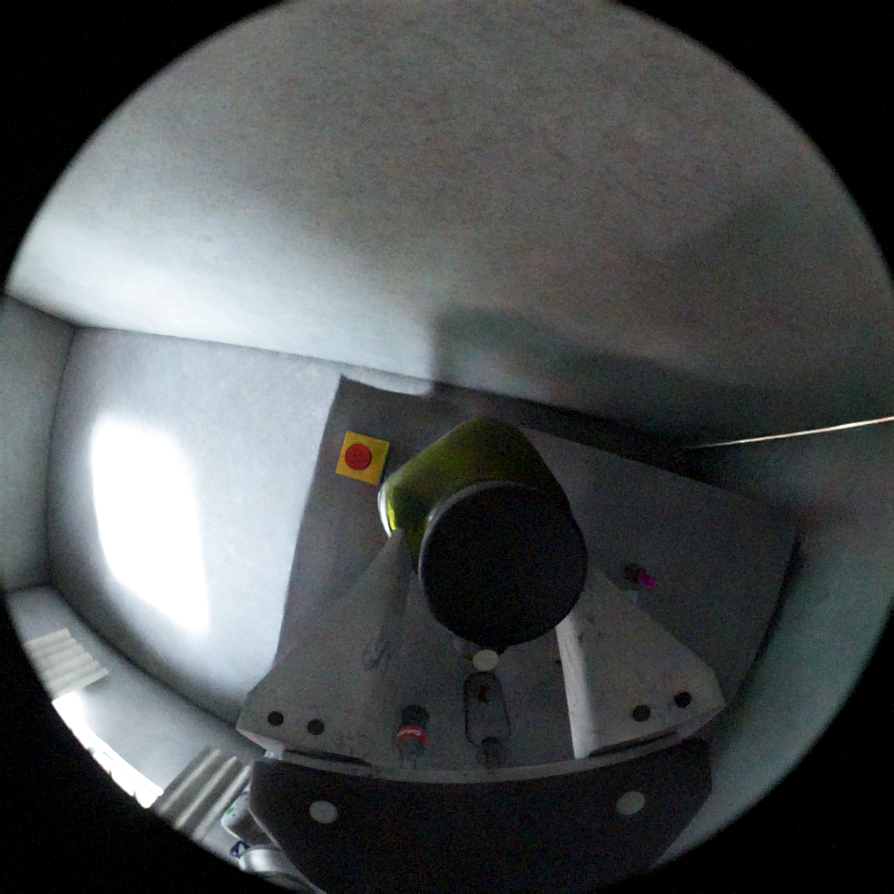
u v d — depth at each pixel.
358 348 1.115
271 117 0.236
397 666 0.102
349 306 0.779
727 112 0.125
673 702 0.059
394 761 0.581
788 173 0.140
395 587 0.113
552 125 0.226
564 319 0.619
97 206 0.317
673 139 0.187
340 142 0.286
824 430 0.602
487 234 0.429
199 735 1.025
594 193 0.300
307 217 0.442
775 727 0.411
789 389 0.523
